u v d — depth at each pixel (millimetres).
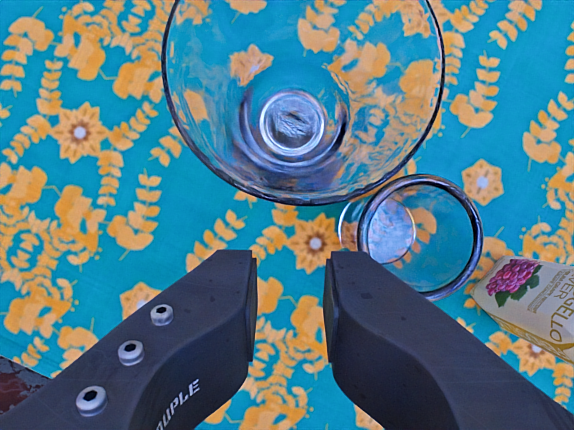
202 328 69
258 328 275
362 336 72
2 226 268
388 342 68
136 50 270
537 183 281
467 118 279
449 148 279
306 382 276
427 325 71
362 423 278
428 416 63
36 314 269
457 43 278
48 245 269
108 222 270
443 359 63
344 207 276
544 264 231
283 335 275
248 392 275
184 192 272
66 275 269
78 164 269
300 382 276
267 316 275
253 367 275
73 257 270
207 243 273
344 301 77
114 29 269
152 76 271
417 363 64
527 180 281
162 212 272
